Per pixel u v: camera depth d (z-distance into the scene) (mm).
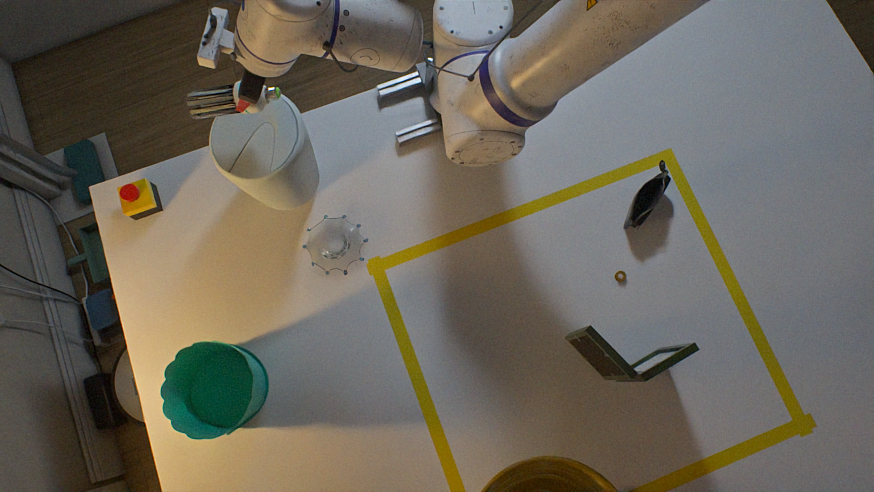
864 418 1185
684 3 734
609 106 1369
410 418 1195
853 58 1394
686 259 1273
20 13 2074
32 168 1987
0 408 1491
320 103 2205
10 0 2011
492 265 1275
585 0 805
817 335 1229
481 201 1312
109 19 2261
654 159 1333
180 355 1126
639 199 1286
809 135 1344
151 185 1298
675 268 1268
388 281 1268
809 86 1376
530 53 903
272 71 841
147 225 1306
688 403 1196
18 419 1537
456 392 1207
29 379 1644
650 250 1279
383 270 1274
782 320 1237
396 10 800
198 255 1288
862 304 1244
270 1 684
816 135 1344
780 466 1164
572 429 1186
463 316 1247
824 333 1229
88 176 2081
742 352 1221
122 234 1302
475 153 1090
